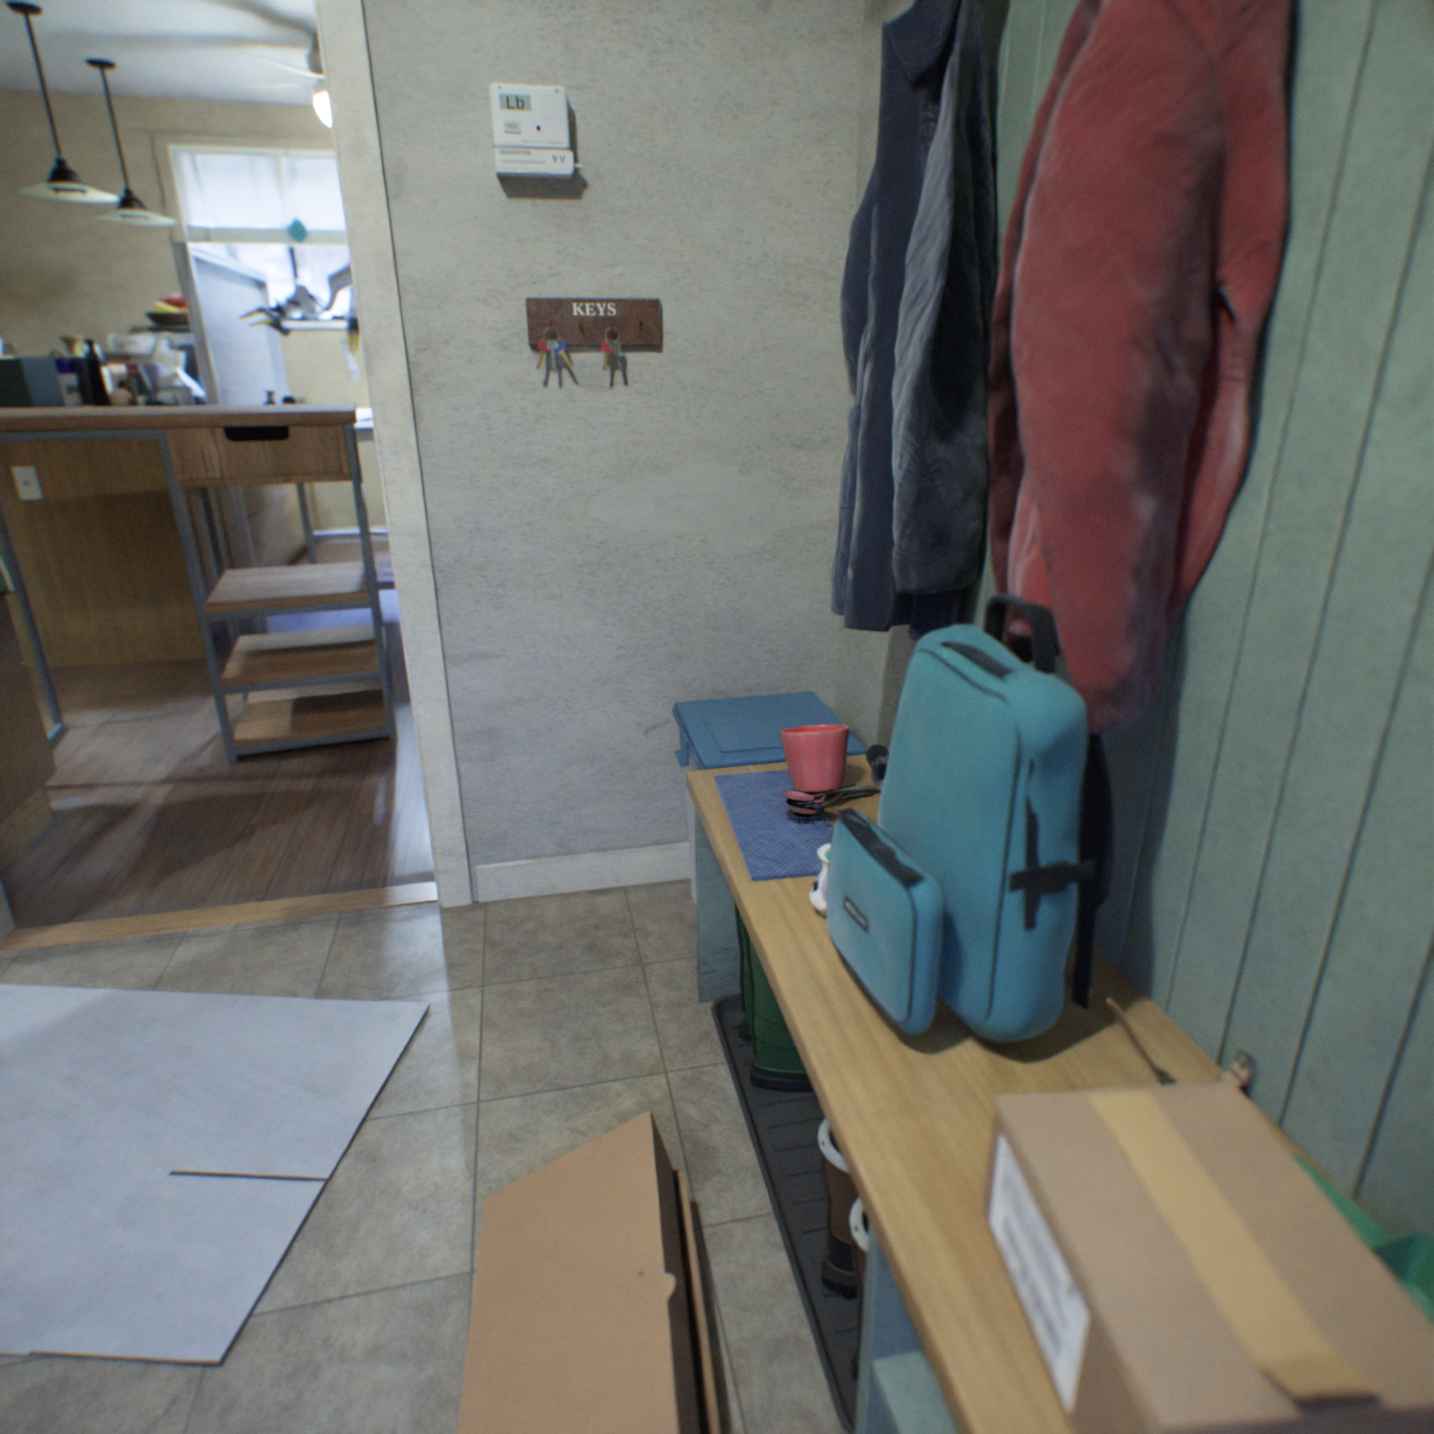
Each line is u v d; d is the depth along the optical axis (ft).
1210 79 2.384
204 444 8.143
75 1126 4.788
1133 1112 2.320
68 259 17.445
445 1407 3.516
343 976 5.955
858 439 4.428
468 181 5.187
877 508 4.220
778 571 6.362
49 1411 3.526
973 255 3.746
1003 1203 2.348
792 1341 3.735
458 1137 4.719
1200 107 2.399
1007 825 2.782
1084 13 2.582
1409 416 2.213
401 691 11.054
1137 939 3.400
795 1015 3.274
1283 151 2.441
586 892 6.863
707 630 6.405
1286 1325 1.816
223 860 7.350
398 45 4.910
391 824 7.893
